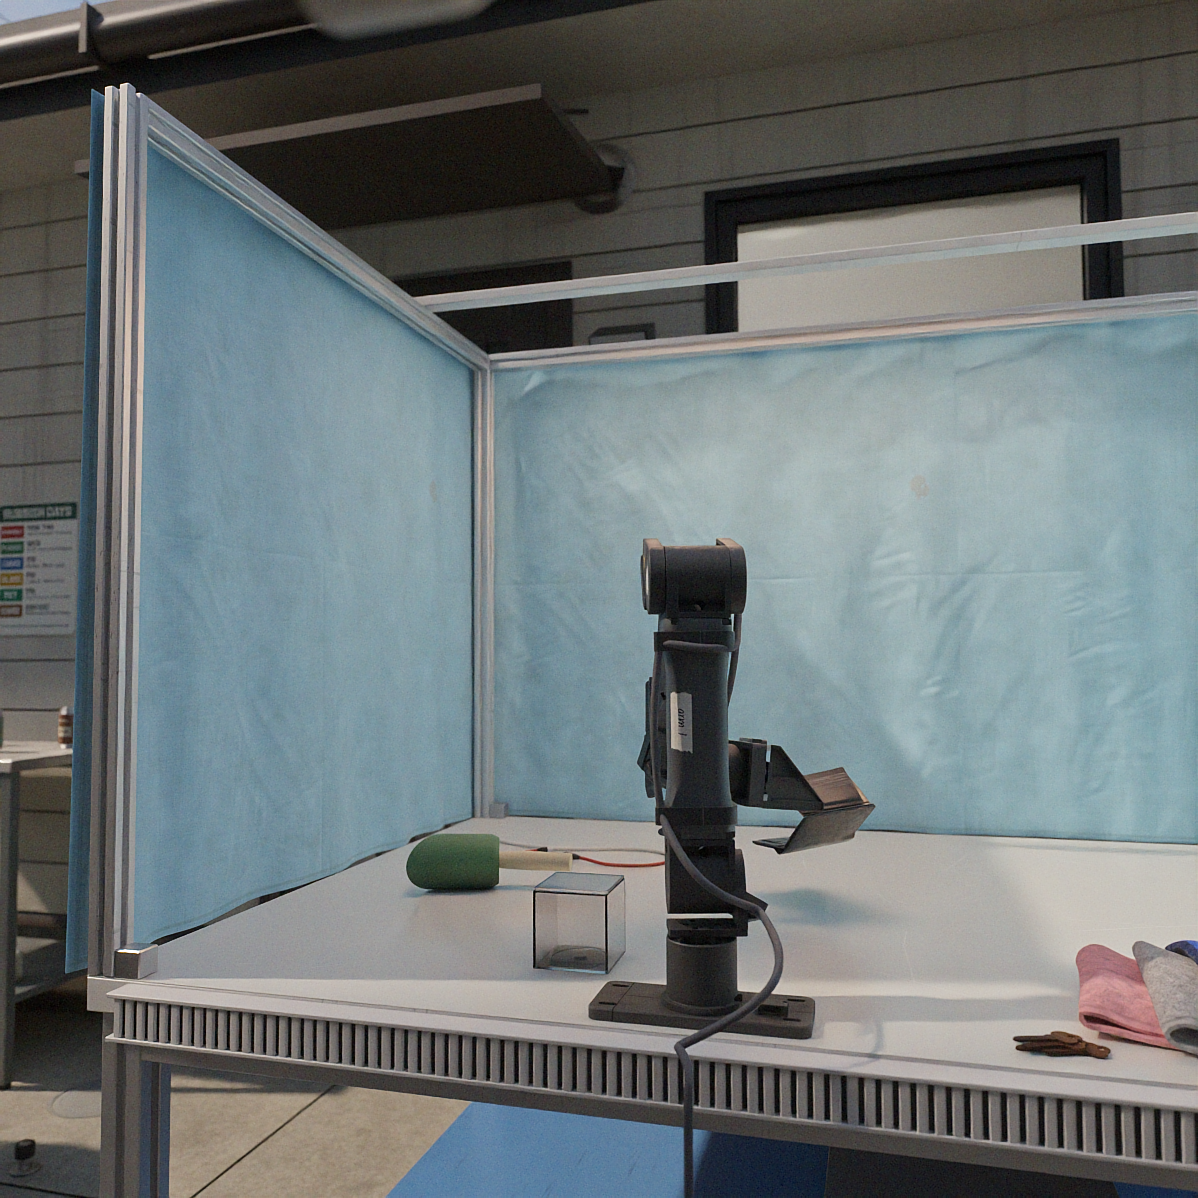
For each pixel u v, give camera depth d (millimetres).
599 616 1921
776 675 1838
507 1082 835
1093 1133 716
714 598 893
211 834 1195
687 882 866
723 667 890
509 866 1349
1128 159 2312
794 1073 776
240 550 1275
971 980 960
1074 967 998
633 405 1928
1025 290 2399
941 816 1732
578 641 1932
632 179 2632
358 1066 872
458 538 1911
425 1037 856
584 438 1947
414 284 2780
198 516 1181
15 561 3122
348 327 1535
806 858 1532
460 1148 1689
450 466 1891
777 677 1838
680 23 2372
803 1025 818
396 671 1639
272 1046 895
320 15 248
